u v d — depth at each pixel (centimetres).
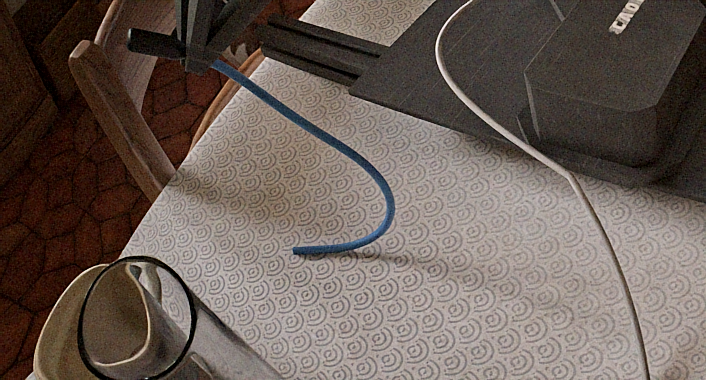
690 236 43.0
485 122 47.5
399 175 49.2
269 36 58.7
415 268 42.6
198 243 44.0
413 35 55.9
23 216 136.2
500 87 50.2
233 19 31.8
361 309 40.0
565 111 41.7
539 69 43.0
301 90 57.4
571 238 43.8
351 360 36.8
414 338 38.2
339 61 55.3
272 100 35.7
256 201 47.6
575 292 40.4
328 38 57.7
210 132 53.6
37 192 144.1
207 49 31.9
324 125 53.9
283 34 58.6
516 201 46.7
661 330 37.6
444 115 48.3
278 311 39.6
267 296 40.6
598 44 44.4
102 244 131.9
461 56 53.3
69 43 181.4
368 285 41.5
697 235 43.0
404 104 49.5
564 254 42.8
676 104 43.6
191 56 31.5
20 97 152.8
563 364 36.3
